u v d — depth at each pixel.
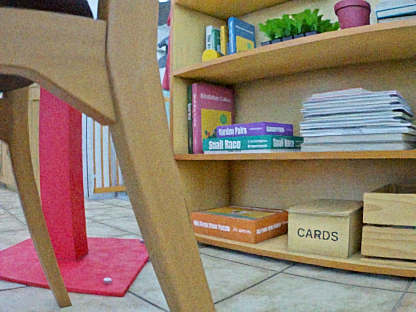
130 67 0.240
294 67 1.063
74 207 0.875
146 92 0.249
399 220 0.663
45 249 0.549
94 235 1.220
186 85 1.211
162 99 0.261
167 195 0.254
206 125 1.213
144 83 0.249
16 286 0.646
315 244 0.831
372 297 0.593
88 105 0.223
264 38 1.232
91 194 2.257
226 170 1.361
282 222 1.081
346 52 0.864
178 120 1.183
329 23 0.948
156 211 0.245
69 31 0.209
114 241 1.096
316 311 0.571
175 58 1.172
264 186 1.253
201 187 1.260
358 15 0.792
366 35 0.711
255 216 1.048
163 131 0.258
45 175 0.853
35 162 2.087
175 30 1.171
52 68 0.202
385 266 0.674
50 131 0.852
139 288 0.719
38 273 0.724
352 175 1.012
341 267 0.748
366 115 0.739
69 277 0.723
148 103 0.250
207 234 1.102
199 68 1.075
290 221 0.885
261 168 1.261
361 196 0.990
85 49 0.219
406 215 0.651
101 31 0.227
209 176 1.291
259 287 0.721
